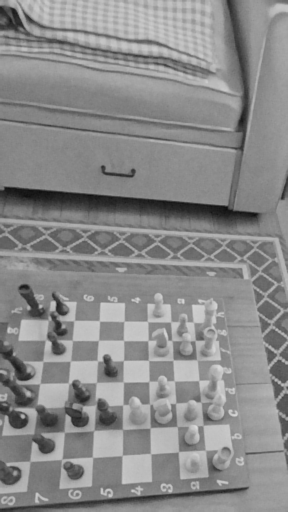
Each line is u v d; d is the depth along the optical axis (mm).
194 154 1149
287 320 1228
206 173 1212
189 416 517
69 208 1291
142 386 540
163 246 1282
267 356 1142
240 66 1063
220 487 491
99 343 560
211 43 976
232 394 562
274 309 1240
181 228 1342
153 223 1335
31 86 933
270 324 1206
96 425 500
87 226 1259
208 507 492
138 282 651
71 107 996
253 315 665
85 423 492
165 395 533
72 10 881
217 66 979
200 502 493
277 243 1401
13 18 847
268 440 554
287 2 877
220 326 619
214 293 673
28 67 898
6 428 475
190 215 1393
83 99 975
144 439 503
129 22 906
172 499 488
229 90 1015
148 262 1234
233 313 659
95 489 461
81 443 484
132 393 532
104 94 964
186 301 631
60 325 540
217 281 688
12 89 937
